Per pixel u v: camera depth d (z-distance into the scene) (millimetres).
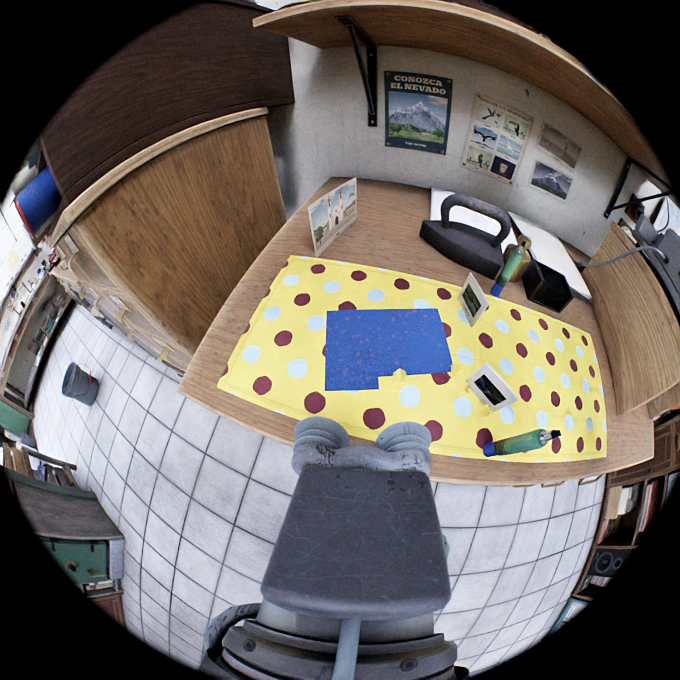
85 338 1376
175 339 301
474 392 221
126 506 643
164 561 500
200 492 793
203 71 114
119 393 1063
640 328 127
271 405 228
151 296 237
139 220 178
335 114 391
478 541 608
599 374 204
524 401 208
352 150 482
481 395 212
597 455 139
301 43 188
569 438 169
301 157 529
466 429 202
